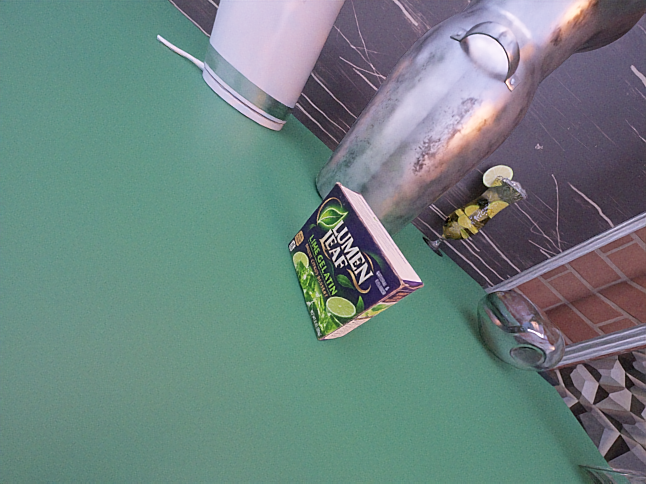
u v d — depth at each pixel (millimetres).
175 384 81
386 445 117
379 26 455
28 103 119
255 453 82
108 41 219
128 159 136
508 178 473
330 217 142
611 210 487
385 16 445
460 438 157
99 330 78
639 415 480
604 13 173
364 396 129
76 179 108
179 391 80
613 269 630
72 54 171
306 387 111
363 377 138
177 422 75
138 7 355
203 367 89
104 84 171
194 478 69
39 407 60
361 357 149
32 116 116
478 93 189
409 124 215
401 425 132
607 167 456
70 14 208
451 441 150
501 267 613
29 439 57
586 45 202
